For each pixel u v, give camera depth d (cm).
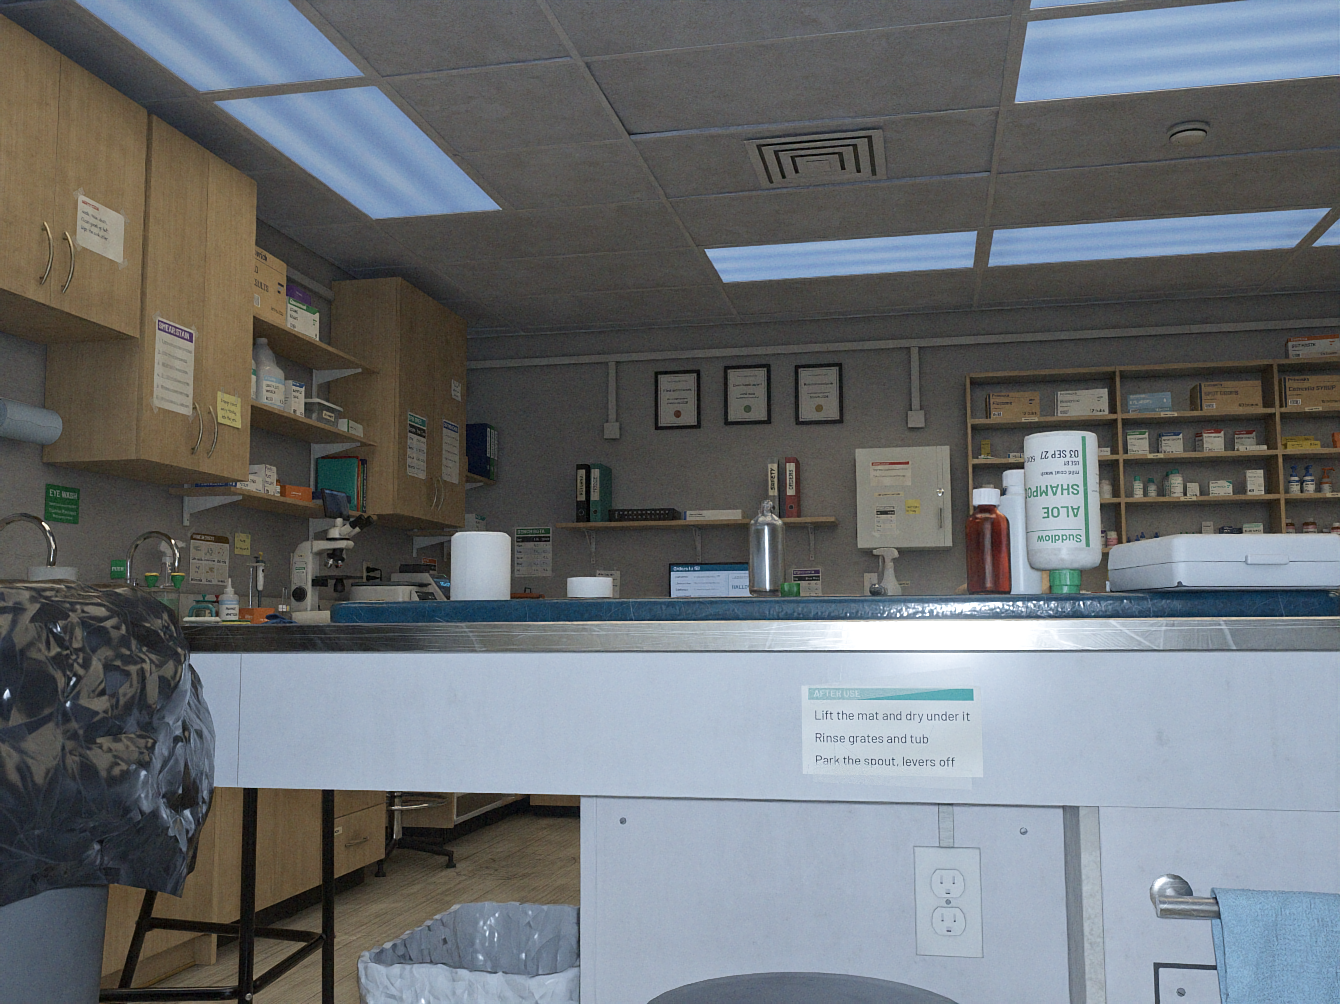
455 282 593.8
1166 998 113.8
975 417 643.1
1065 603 127.9
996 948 132.0
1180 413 603.2
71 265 333.1
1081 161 444.6
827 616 133.2
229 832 353.8
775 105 396.9
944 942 132.7
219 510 465.0
